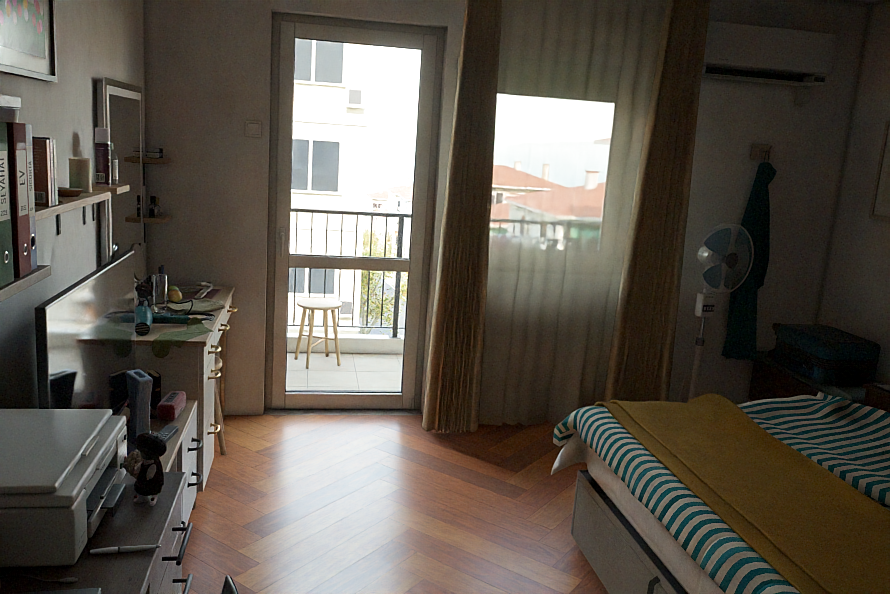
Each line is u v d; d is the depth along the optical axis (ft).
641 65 13.272
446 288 13.248
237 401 13.965
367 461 12.380
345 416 14.315
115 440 5.676
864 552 6.411
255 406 14.044
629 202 14.606
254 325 13.725
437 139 13.920
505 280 14.371
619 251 15.002
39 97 7.753
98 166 9.285
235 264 13.439
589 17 12.813
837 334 13.825
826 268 15.475
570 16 12.762
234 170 13.101
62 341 6.525
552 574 9.437
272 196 13.622
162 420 9.080
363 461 12.369
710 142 14.502
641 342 14.036
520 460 12.838
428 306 14.385
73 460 4.977
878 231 14.094
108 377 8.098
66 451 5.097
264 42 12.752
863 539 6.630
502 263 13.584
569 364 14.543
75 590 4.395
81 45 9.095
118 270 8.380
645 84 14.067
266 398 14.385
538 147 13.211
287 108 13.285
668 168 13.346
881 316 13.955
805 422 9.489
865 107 14.527
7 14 6.774
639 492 7.792
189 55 12.593
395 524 10.405
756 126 14.596
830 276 15.349
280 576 8.997
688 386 15.531
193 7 12.452
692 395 14.558
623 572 8.468
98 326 7.644
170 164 12.900
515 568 9.515
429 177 14.039
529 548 10.017
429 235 14.269
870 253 14.277
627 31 13.085
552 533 10.452
